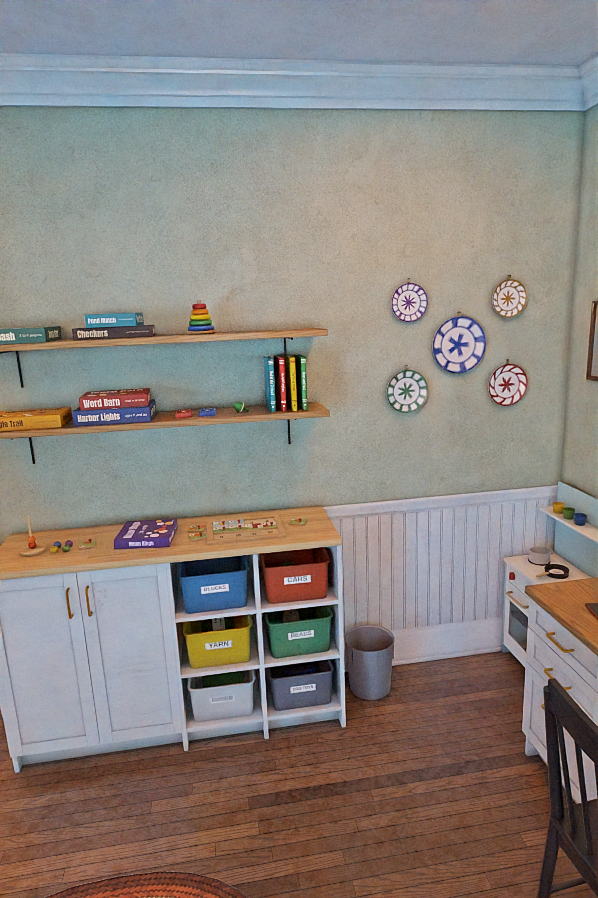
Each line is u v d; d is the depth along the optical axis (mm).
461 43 2157
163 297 2459
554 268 2704
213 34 2008
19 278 2355
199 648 2411
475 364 2725
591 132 2533
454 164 2528
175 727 2448
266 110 2363
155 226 2393
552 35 2123
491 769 2315
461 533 2929
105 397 2289
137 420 2308
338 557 2394
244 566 2458
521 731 2512
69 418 2424
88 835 2094
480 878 1878
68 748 2392
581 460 2776
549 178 2607
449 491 2872
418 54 2236
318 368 2632
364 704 2726
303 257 2514
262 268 2497
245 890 1871
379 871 1915
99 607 2286
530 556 2896
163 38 2021
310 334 2323
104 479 2589
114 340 2210
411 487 2835
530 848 1973
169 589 2308
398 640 2993
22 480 2534
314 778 2307
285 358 2516
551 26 2053
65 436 2522
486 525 2942
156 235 2401
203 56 2175
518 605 2806
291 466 2714
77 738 2388
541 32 2096
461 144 2514
